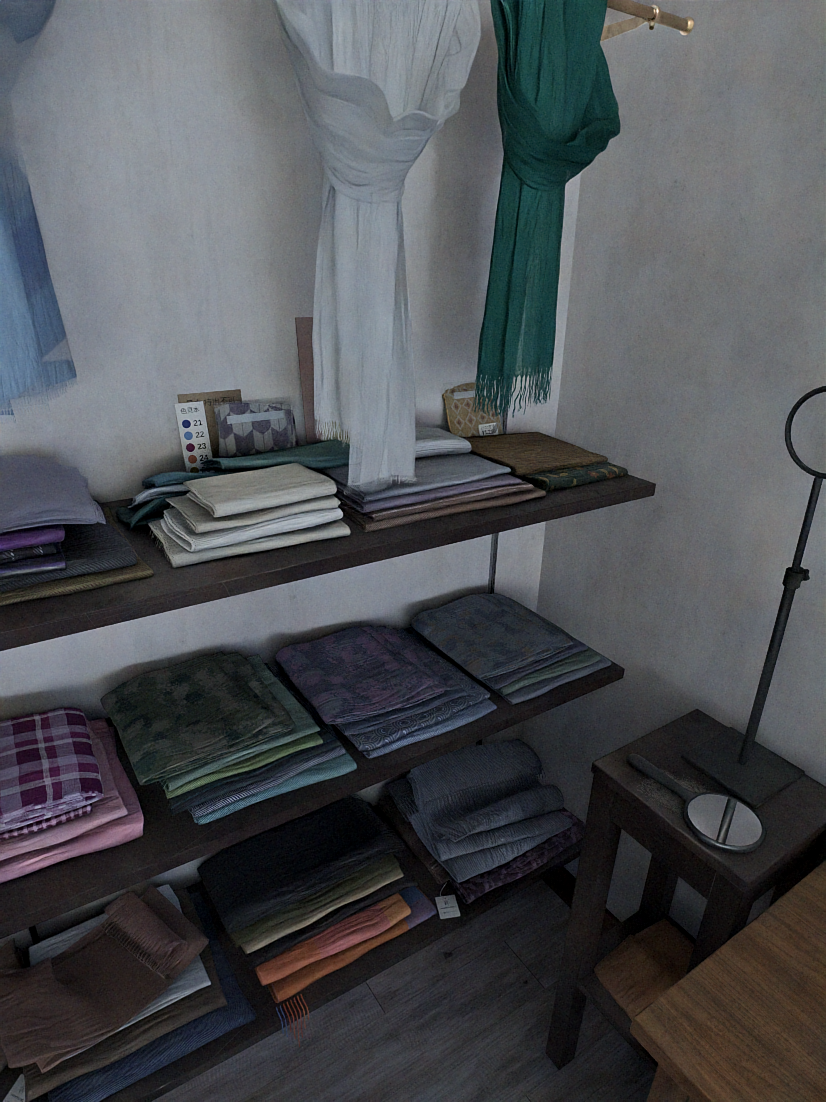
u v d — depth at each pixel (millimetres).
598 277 1333
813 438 1049
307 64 707
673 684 1376
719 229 1107
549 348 1054
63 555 771
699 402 1203
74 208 892
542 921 1753
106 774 969
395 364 945
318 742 1047
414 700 1159
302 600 1304
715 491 1212
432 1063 1429
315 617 1335
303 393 1142
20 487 832
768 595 1164
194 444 1067
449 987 1586
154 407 1036
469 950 1674
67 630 717
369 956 1246
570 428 1477
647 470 1328
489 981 1601
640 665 1440
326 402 946
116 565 794
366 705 1128
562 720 1690
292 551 881
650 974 1274
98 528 876
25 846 848
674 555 1313
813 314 1012
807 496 1075
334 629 1370
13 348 669
